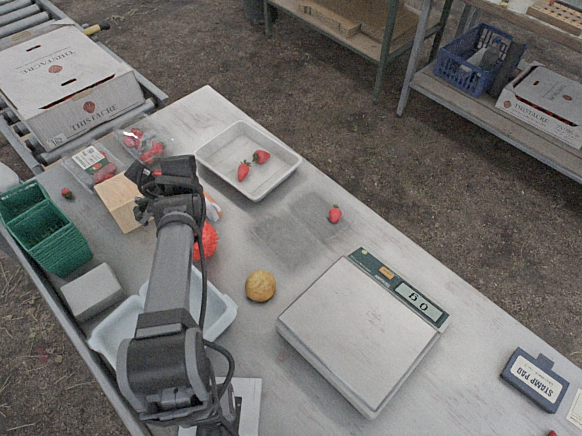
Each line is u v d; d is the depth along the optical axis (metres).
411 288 0.937
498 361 0.882
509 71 2.134
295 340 0.847
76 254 0.978
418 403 0.833
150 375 0.434
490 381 0.858
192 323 0.489
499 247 2.054
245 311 0.944
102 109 1.278
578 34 1.609
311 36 3.135
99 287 0.937
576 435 0.801
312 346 0.817
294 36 3.132
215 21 3.248
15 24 1.703
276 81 2.813
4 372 1.688
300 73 2.867
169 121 1.313
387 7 2.675
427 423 0.811
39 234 0.960
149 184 0.688
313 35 3.143
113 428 1.570
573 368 0.875
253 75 2.850
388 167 2.361
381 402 0.760
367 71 2.884
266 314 0.940
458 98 2.273
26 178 2.292
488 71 2.141
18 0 1.824
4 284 1.918
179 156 0.735
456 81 2.343
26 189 1.022
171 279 0.525
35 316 1.821
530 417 0.819
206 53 2.996
